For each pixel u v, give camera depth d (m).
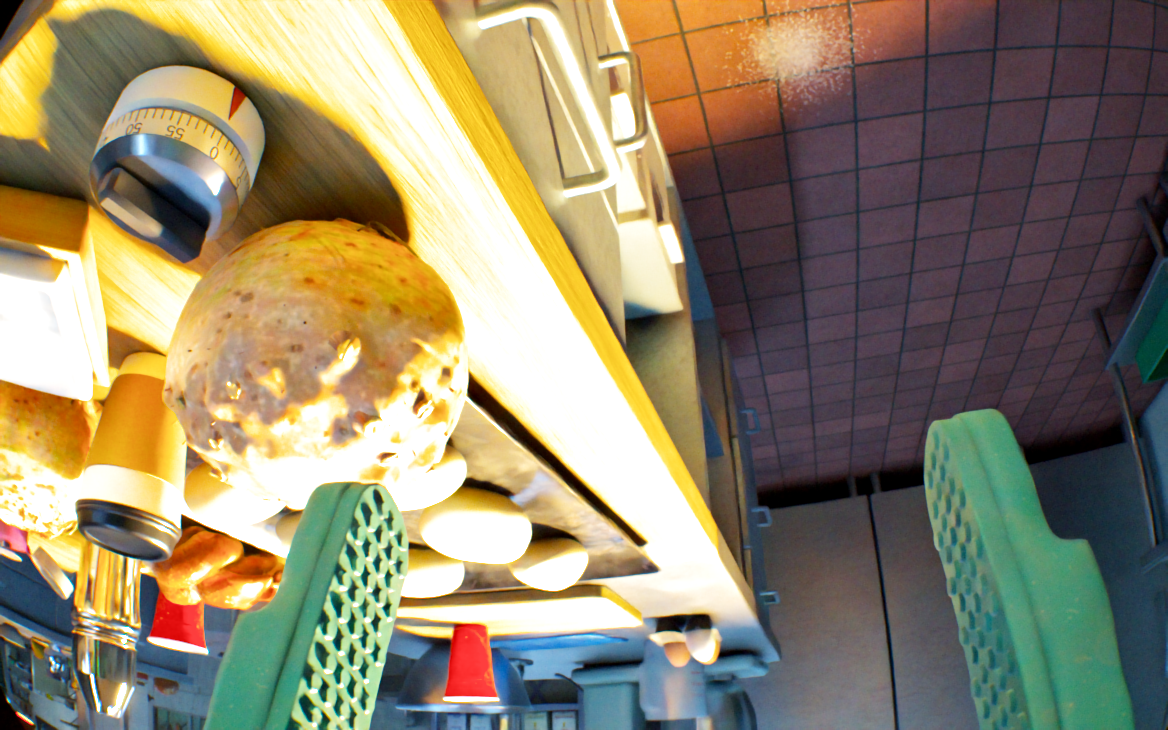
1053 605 0.070
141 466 0.336
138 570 0.524
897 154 1.495
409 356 0.251
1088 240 1.737
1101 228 1.687
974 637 0.082
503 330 0.369
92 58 0.198
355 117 0.242
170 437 0.359
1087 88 1.264
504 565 0.768
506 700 1.251
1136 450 1.811
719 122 1.425
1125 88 1.238
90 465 0.330
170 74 0.205
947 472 0.096
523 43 0.429
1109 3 1.041
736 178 1.570
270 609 0.095
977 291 1.965
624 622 1.040
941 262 1.843
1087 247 1.765
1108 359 1.951
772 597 3.045
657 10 1.188
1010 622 0.071
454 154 0.261
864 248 1.792
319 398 0.235
